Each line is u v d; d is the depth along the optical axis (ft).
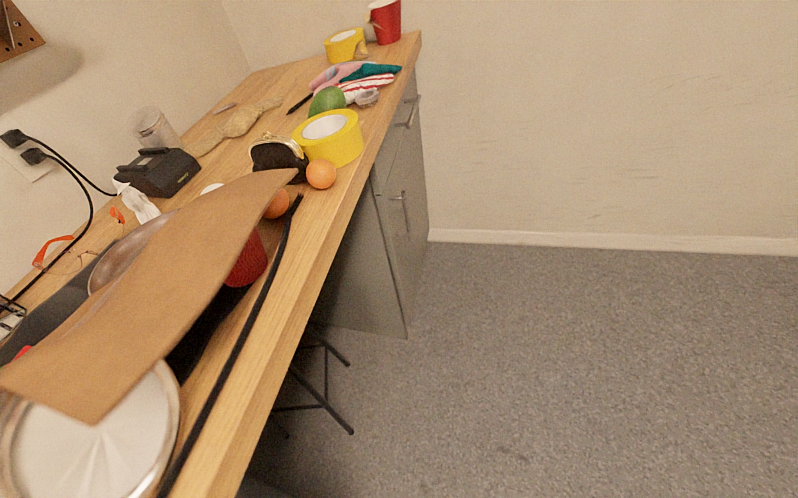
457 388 3.452
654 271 3.638
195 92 3.139
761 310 3.088
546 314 3.687
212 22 3.276
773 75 2.413
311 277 1.269
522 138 3.382
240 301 1.253
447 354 3.728
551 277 3.969
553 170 3.528
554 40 2.691
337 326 4.429
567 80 2.869
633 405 2.907
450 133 3.608
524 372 3.357
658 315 3.330
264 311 1.179
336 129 1.853
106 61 2.396
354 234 2.772
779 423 2.556
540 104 3.086
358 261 3.062
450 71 3.134
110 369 0.661
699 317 3.206
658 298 3.438
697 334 3.117
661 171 3.169
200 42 3.156
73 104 2.222
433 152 3.858
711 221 3.367
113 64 2.442
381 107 2.043
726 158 2.906
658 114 2.831
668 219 3.505
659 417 2.799
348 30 3.014
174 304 0.815
